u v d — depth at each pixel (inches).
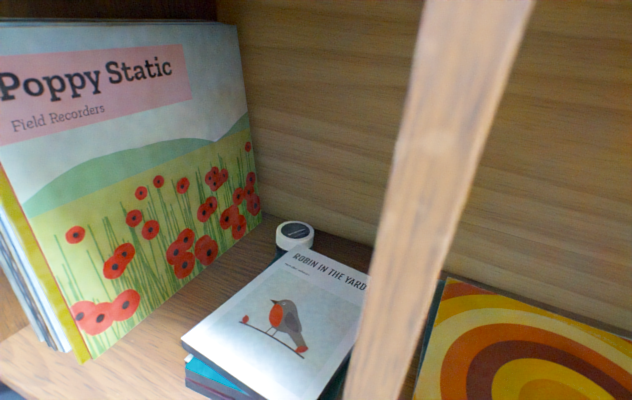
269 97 21.32
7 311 14.50
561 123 15.77
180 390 13.57
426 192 3.34
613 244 16.96
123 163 14.22
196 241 18.73
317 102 20.17
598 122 15.20
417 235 3.58
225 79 18.92
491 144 17.32
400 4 16.41
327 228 23.70
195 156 17.75
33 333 15.17
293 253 18.09
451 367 14.99
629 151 15.18
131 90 14.07
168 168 16.32
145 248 15.81
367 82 18.54
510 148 17.05
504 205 18.29
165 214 16.56
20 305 14.91
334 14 17.79
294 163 22.59
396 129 18.95
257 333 13.58
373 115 19.15
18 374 13.56
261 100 21.64
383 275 3.97
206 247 19.52
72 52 11.91
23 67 10.74
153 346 15.13
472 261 20.36
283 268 17.01
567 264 18.23
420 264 3.71
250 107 22.18
